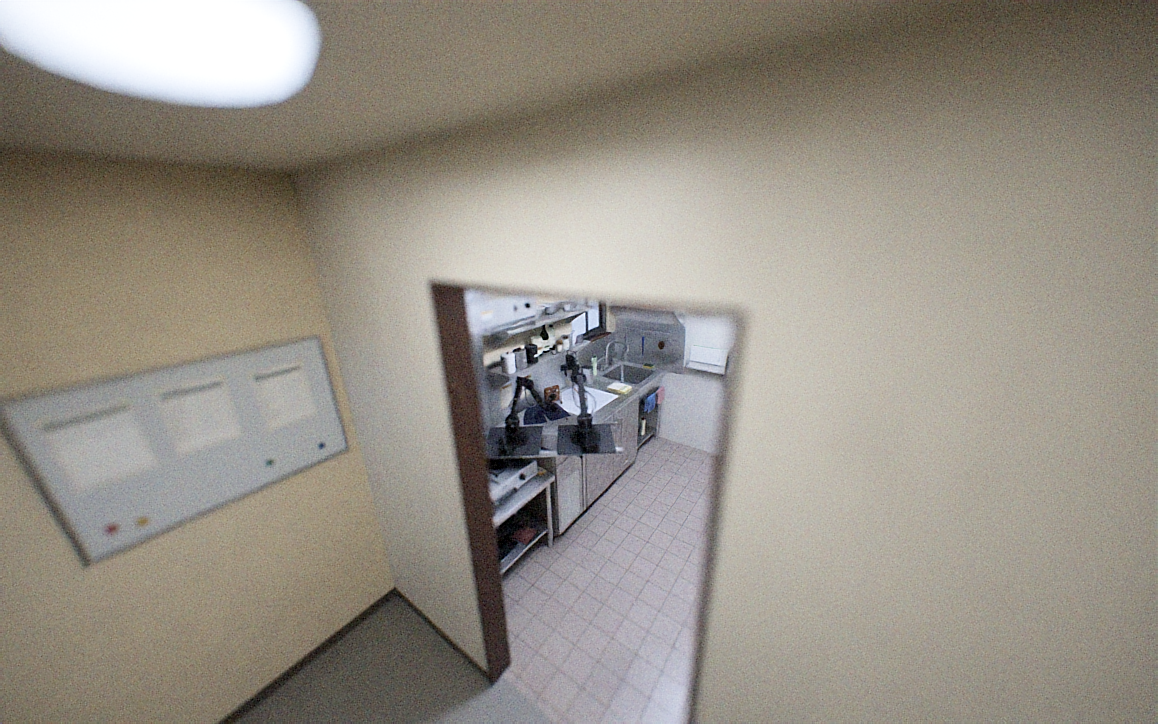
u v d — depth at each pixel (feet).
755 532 2.732
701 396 12.346
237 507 5.504
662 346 12.374
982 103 1.566
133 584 4.778
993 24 1.493
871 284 1.945
